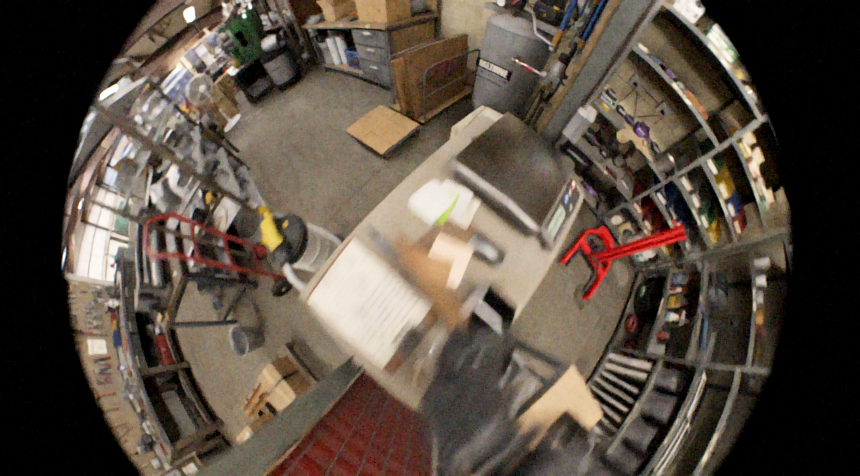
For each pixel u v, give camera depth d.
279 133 1.779
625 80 0.647
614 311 1.334
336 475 0.169
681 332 0.697
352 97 1.874
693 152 0.483
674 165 0.571
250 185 1.464
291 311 1.341
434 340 0.470
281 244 0.758
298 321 1.325
